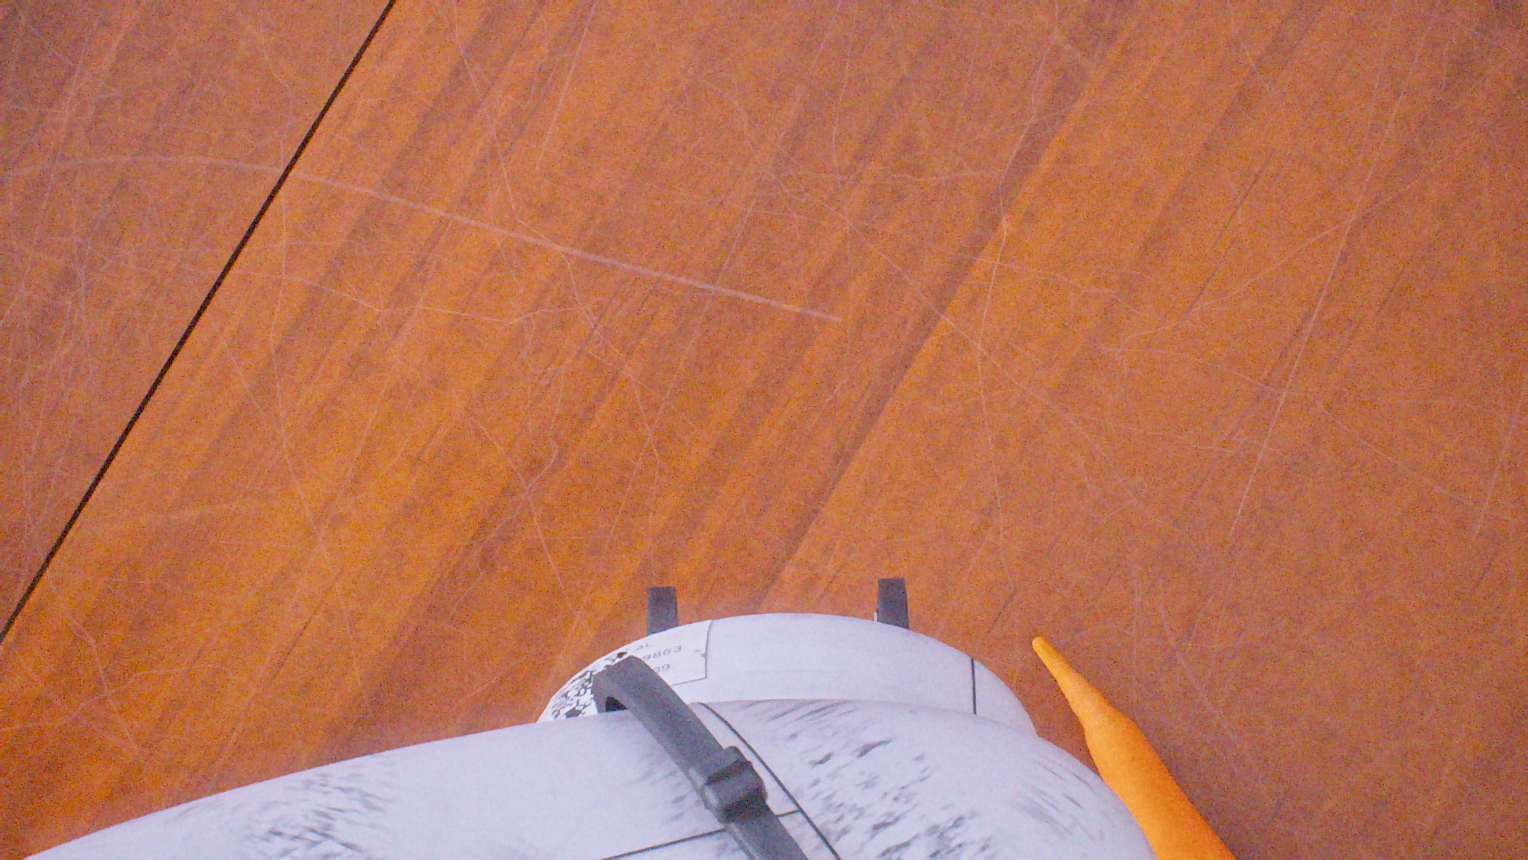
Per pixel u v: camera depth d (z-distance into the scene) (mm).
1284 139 921
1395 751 932
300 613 916
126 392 910
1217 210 922
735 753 457
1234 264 923
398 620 917
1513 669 932
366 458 915
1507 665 932
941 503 923
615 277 915
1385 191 923
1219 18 919
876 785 470
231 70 907
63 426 910
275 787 463
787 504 921
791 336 918
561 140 912
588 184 913
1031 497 924
